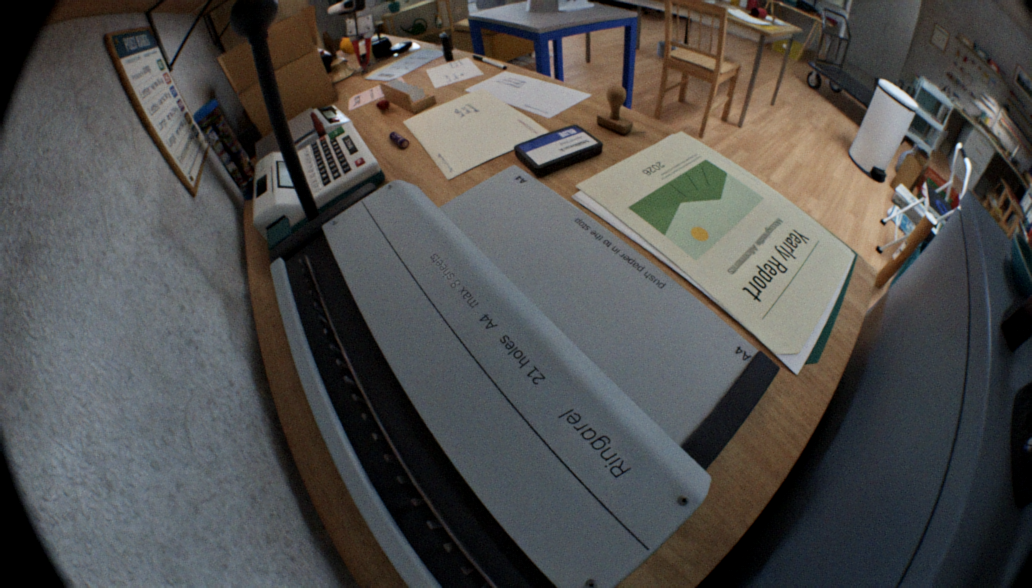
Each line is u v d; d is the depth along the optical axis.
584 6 0.860
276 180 0.380
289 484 0.222
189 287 0.231
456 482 0.166
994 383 0.059
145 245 0.171
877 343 0.245
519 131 0.473
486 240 0.331
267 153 0.494
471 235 0.336
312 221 0.286
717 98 2.244
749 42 3.356
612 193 0.383
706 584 0.195
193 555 0.077
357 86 0.711
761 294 0.294
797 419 0.226
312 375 0.197
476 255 0.254
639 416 0.183
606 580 0.125
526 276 0.303
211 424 0.172
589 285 0.293
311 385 0.192
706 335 0.257
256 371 0.293
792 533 0.161
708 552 0.181
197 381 0.182
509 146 0.453
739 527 0.188
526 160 0.412
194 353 0.196
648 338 0.261
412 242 0.255
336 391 0.199
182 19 0.334
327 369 0.208
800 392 0.239
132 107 0.162
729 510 0.197
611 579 0.125
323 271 0.259
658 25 3.569
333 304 0.239
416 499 0.149
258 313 0.331
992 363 0.065
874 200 1.555
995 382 0.059
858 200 1.556
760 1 3.104
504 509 0.149
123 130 0.146
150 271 0.170
